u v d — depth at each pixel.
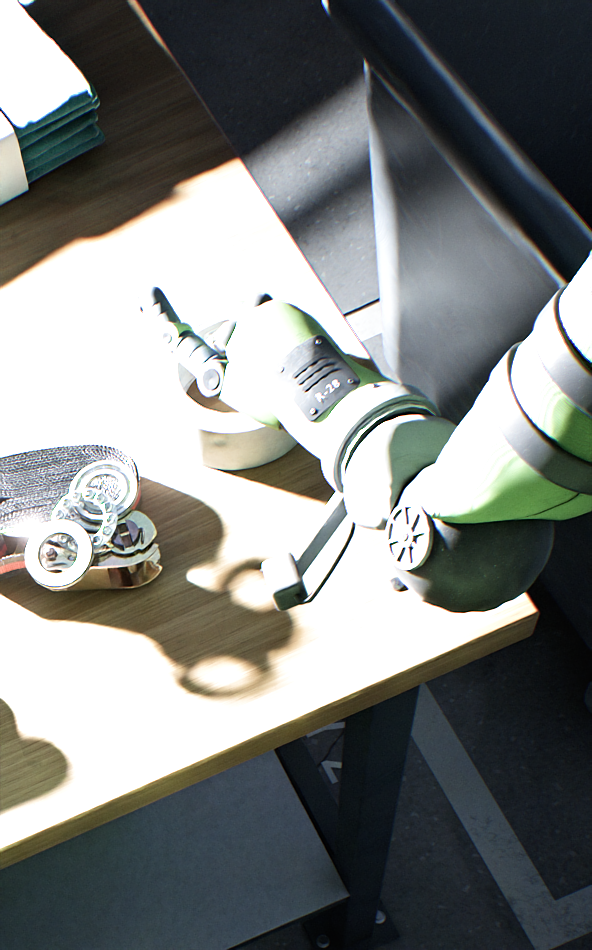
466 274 1.429
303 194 2.131
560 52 1.556
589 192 1.764
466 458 0.619
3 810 0.896
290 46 2.255
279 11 2.290
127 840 1.527
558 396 0.567
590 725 1.717
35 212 1.090
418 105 1.262
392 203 1.530
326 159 2.149
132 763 0.891
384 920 1.666
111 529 0.903
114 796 0.885
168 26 2.327
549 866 1.661
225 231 1.044
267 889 1.474
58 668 0.929
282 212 2.126
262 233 1.036
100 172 1.092
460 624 0.883
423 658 0.879
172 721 0.897
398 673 0.879
